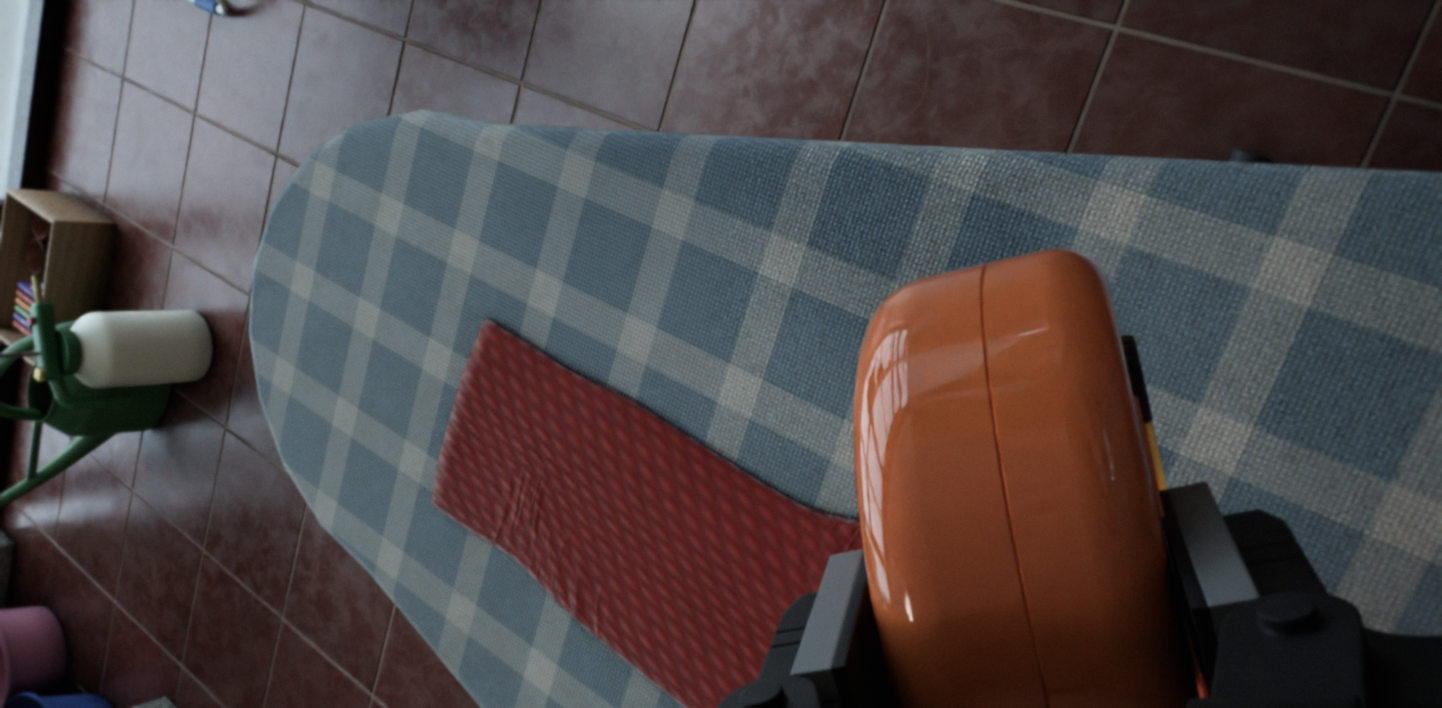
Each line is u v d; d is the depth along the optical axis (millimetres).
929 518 137
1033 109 1185
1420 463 262
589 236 402
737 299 368
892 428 144
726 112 1404
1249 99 1068
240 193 1999
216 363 2076
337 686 1931
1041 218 309
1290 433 278
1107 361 139
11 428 2559
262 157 1955
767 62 1366
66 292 2220
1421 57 988
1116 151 1140
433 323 452
